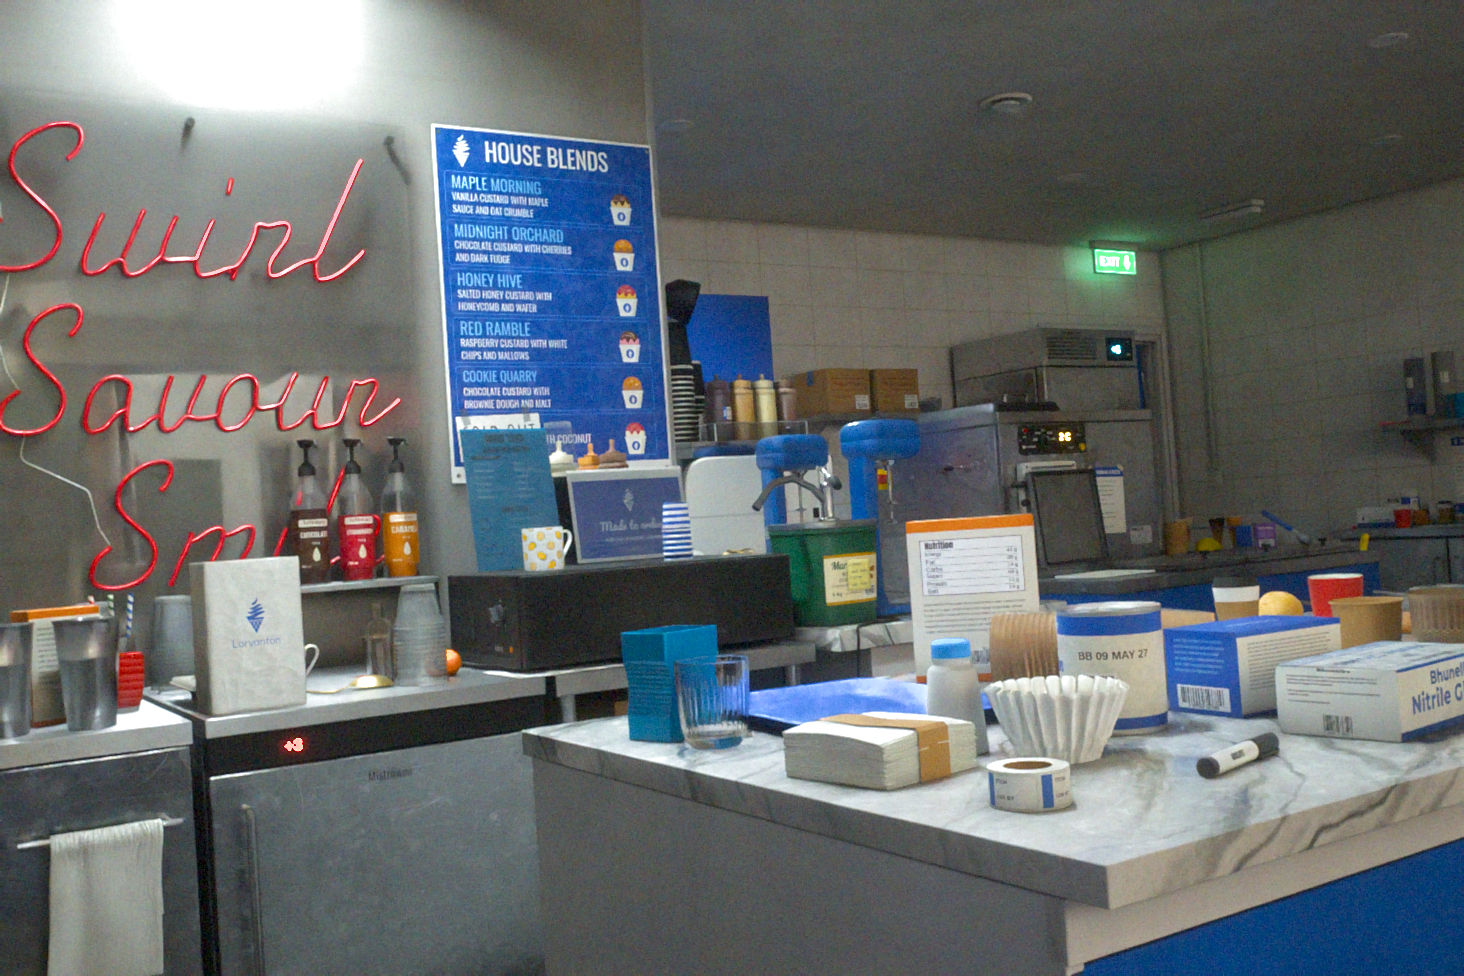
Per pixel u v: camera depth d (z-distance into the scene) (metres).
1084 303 7.933
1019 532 1.839
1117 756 1.257
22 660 2.130
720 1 3.847
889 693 1.742
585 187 3.417
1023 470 4.536
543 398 3.322
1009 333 7.601
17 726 2.123
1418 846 1.147
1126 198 6.771
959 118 5.175
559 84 3.403
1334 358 7.362
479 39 3.295
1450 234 6.795
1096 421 4.788
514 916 2.463
